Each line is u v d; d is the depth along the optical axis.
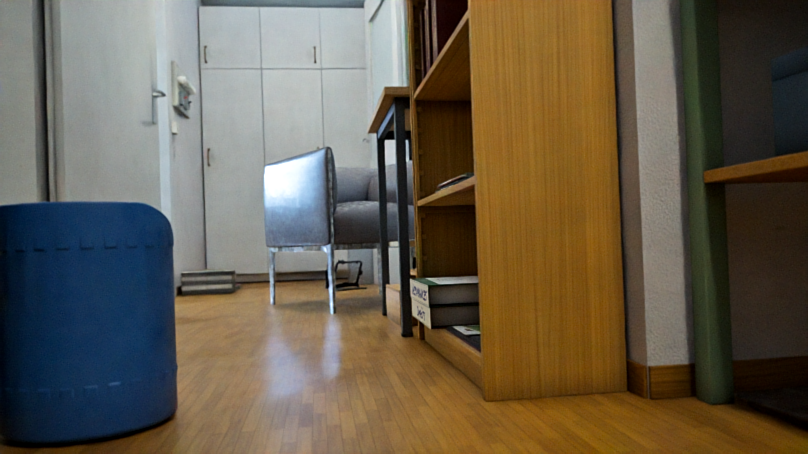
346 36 5.547
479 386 1.300
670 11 1.194
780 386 1.199
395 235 3.004
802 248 1.219
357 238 2.889
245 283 5.440
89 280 1.015
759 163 0.979
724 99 1.205
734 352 1.197
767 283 1.208
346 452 0.932
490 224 1.202
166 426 1.105
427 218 1.979
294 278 5.511
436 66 1.594
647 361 1.174
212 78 5.391
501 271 1.203
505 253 1.205
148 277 1.082
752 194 1.208
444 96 1.929
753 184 1.209
